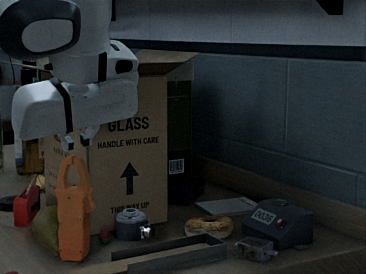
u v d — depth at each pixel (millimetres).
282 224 1185
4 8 784
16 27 785
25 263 1112
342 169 1307
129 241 1216
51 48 824
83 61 886
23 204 1296
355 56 1250
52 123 952
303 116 1395
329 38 1306
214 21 1666
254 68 1533
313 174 1384
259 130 1537
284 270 1100
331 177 1336
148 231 1204
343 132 1295
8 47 802
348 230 1253
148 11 1984
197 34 1745
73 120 969
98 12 852
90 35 869
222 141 1683
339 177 1316
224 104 1659
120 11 2161
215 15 1660
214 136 1715
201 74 1745
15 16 782
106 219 1260
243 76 1575
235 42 1592
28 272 1071
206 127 1747
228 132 1655
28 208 1306
